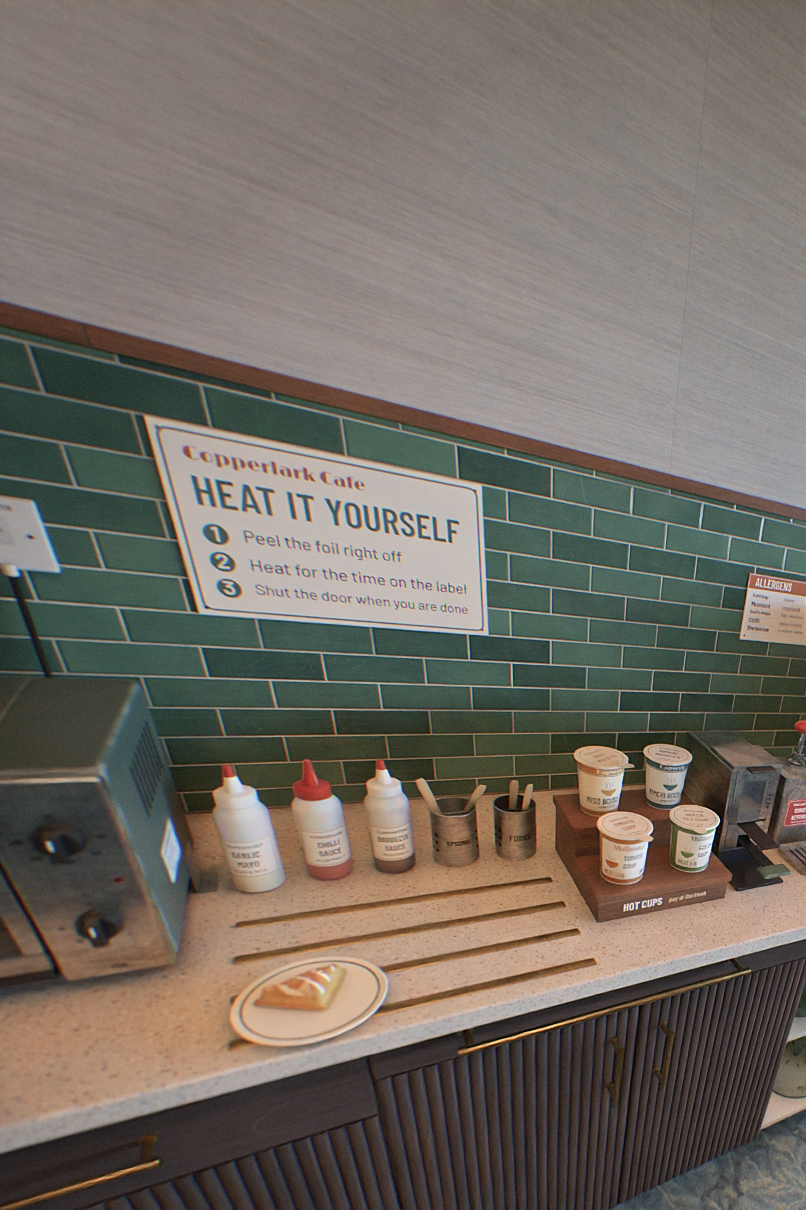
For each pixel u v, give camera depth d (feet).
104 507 2.674
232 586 3.021
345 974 2.693
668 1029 3.864
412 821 3.844
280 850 3.339
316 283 2.690
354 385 2.919
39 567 2.640
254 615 3.124
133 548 2.785
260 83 2.352
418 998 2.710
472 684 3.886
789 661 5.169
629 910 3.506
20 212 2.222
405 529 3.276
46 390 2.434
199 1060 2.267
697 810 3.713
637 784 4.967
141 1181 2.446
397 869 3.372
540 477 3.500
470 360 3.098
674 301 3.435
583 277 3.168
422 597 3.480
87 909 2.217
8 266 2.265
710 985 3.865
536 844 3.831
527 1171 3.839
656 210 3.187
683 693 4.767
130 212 2.345
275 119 2.413
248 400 2.740
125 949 2.350
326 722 3.558
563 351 3.282
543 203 2.945
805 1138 5.955
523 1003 2.881
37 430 2.472
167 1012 2.398
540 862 3.785
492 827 3.989
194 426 2.684
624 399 3.551
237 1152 2.617
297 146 2.474
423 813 3.946
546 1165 3.916
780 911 3.924
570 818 3.554
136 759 2.435
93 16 2.106
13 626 2.711
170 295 2.496
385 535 3.243
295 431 2.870
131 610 2.885
